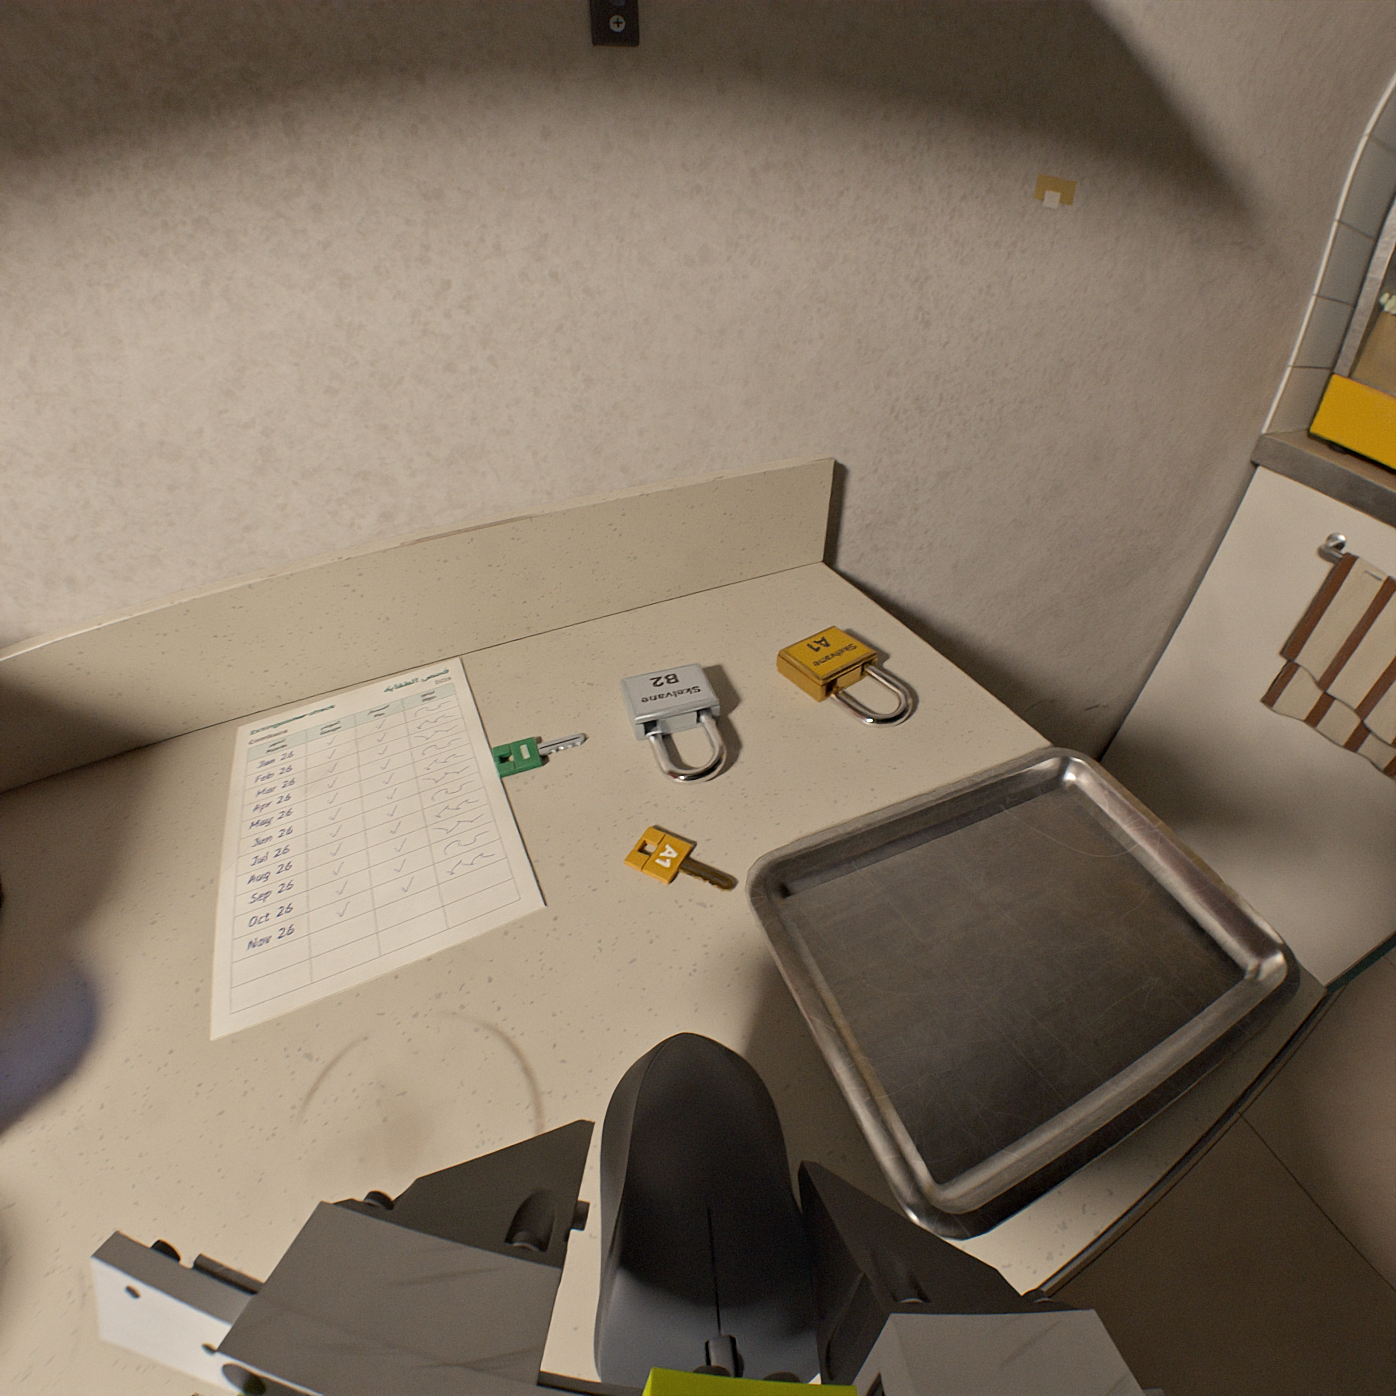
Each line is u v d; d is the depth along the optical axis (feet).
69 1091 0.589
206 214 0.714
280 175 0.730
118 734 1.056
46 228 0.606
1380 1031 2.775
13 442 0.742
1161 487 2.231
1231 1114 0.573
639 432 1.234
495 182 0.863
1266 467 2.405
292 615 1.094
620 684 1.159
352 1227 0.258
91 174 0.598
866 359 1.349
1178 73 1.143
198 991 0.722
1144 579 2.628
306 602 1.092
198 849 0.908
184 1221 0.503
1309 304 1.955
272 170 0.721
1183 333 1.747
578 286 1.016
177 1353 0.203
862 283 1.229
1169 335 1.725
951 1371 0.233
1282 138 1.387
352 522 1.092
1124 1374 0.223
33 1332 0.400
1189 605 2.972
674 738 1.099
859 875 0.852
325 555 1.087
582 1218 0.358
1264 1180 2.332
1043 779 0.964
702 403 1.253
